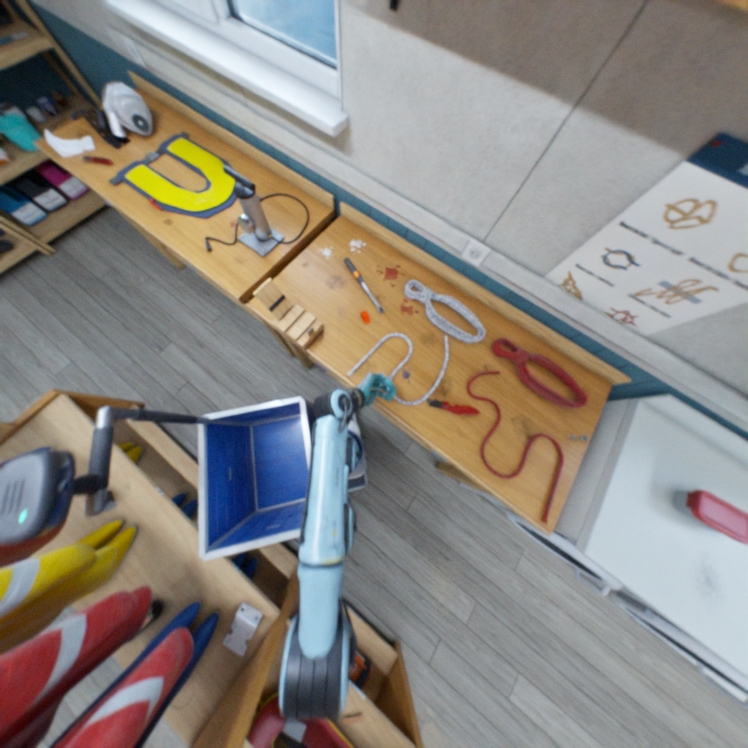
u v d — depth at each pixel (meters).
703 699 1.302
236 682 0.862
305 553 0.382
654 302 0.631
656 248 0.549
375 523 1.497
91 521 1.025
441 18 0.488
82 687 1.225
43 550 0.988
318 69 0.738
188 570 0.986
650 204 0.503
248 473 1.308
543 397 0.856
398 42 0.554
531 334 0.931
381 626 1.344
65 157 1.123
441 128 0.630
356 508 1.518
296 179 1.081
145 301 1.904
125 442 1.492
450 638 1.340
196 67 0.983
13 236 1.901
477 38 0.479
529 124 0.526
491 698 1.271
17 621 0.541
